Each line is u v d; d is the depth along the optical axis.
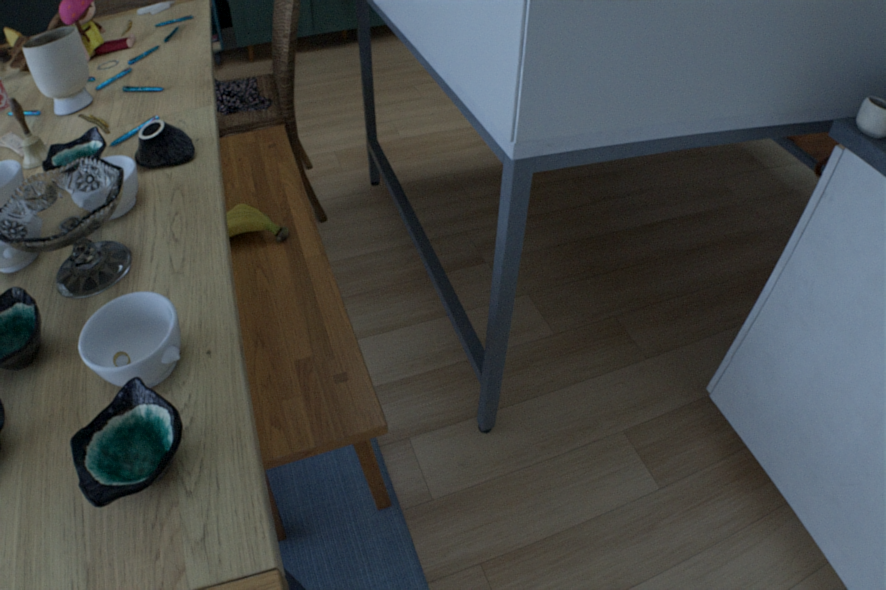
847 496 1.025
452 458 1.417
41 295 0.781
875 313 0.895
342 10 3.237
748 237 2.085
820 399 1.066
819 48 0.869
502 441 1.453
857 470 0.991
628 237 2.064
